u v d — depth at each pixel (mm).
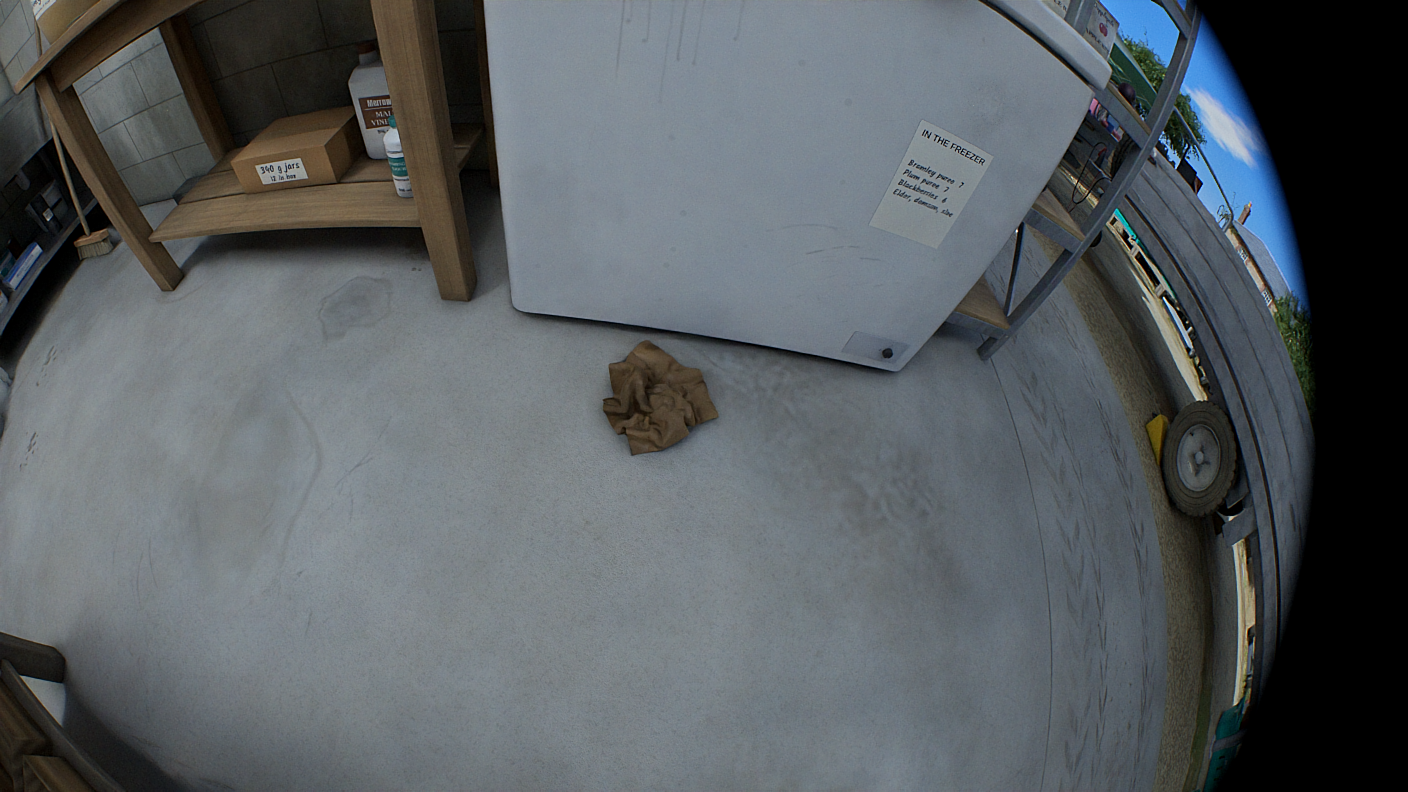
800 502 747
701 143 532
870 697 563
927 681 561
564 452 795
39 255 957
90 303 1051
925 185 477
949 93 347
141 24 360
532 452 795
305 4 759
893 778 478
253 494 739
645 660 622
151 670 542
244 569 666
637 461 788
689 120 506
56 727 293
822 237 616
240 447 787
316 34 847
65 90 416
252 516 717
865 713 550
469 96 1040
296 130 877
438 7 808
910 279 632
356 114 854
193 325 960
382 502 743
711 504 748
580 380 871
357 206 853
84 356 924
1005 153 373
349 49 901
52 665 451
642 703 588
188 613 611
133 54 736
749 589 673
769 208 598
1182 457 591
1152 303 1438
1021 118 315
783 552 702
